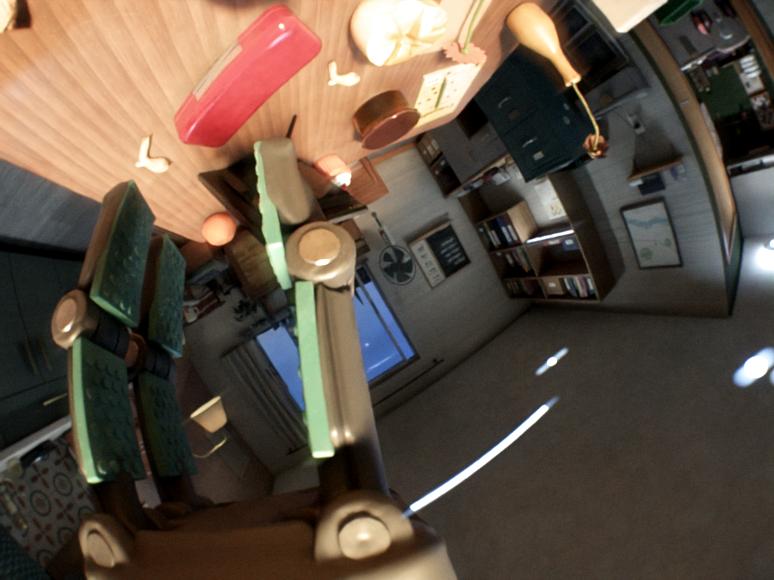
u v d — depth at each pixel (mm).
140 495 975
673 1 485
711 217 937
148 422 60
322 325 53
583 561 612
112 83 116
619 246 1801
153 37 110
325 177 460
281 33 156
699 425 707
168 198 315
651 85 918
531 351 2489
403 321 3023
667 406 975
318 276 57
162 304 83
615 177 1552
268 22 149
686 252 1218
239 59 163
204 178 311
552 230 2406
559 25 1130
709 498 383
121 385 52
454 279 3155
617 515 703
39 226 660
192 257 1874
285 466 2707
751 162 853
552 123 1297
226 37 155
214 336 2620
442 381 2978
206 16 124
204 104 183
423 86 412
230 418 2612
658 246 1433
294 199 68
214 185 307
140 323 75
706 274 1098
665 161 1112
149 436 58
